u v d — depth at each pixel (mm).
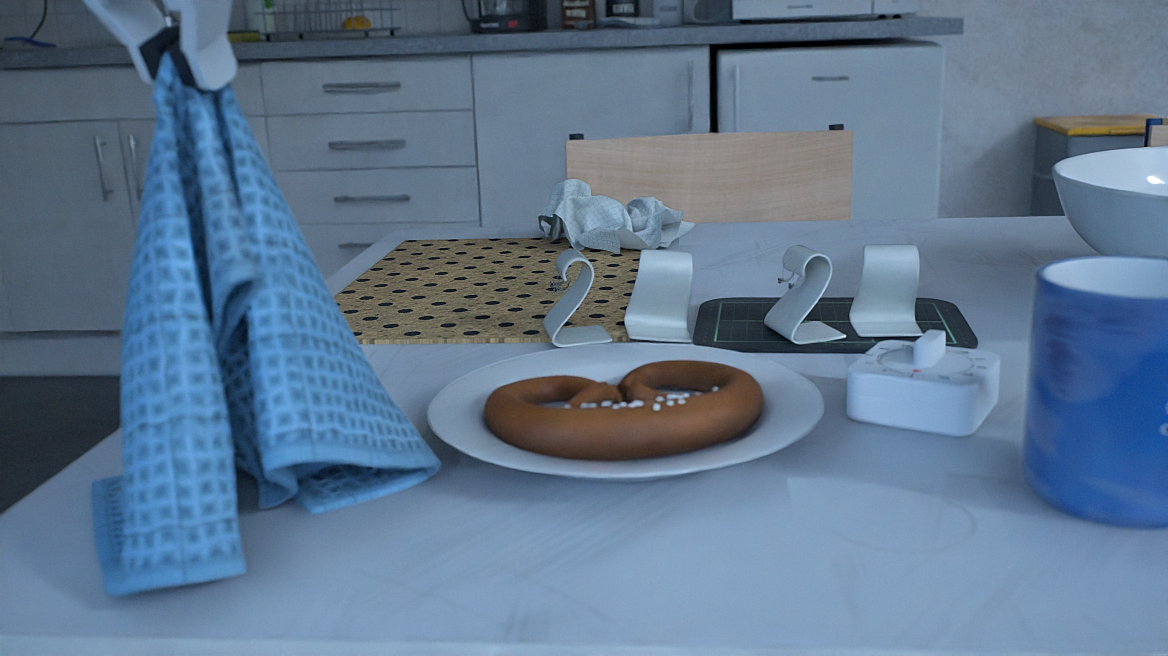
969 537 455
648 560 446
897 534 460
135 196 3013
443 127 2888
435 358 723
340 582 438
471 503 505
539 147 2880
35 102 2965
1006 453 538
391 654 396
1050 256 942
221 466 418
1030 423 482
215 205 425
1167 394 436
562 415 522
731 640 388
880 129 2781
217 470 416
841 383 646
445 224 2959
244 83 2901
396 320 806
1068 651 374
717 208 1569
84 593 437
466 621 406
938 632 388
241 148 447
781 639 387
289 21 3414
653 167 1548
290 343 437
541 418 524
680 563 443
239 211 432
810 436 568
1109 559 433
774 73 2766
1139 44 3228
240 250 421
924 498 493
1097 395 447
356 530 482
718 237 1072
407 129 2898
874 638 386
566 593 423
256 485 533
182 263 423
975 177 3372
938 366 582
